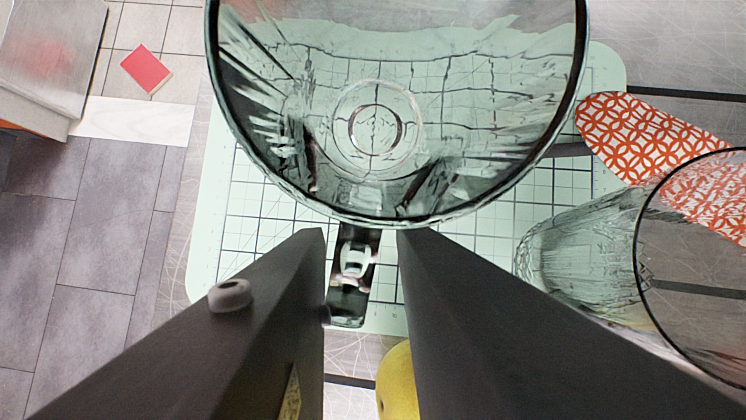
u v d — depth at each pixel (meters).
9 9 1.006
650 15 0.249
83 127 1.273
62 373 1.154
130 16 1.327
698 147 0.227
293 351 0.057
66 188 1.246
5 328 1.189
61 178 1.253
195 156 0.258
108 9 1.339
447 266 0.060
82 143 1.267
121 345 1.153
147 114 1.262
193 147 0.260
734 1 0.246
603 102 0.236
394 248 0.236
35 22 1.078
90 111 1.280
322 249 0.104
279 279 0.059
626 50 0.246
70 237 1.219
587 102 0.238
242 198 0.248
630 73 0.244
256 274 0.063
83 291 1.188
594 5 0.253
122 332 1.159
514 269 0.228
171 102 1.264
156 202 1.214
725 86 0.238
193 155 0.259
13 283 1.210
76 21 1.206
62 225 1.227
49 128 1.206
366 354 0.230
